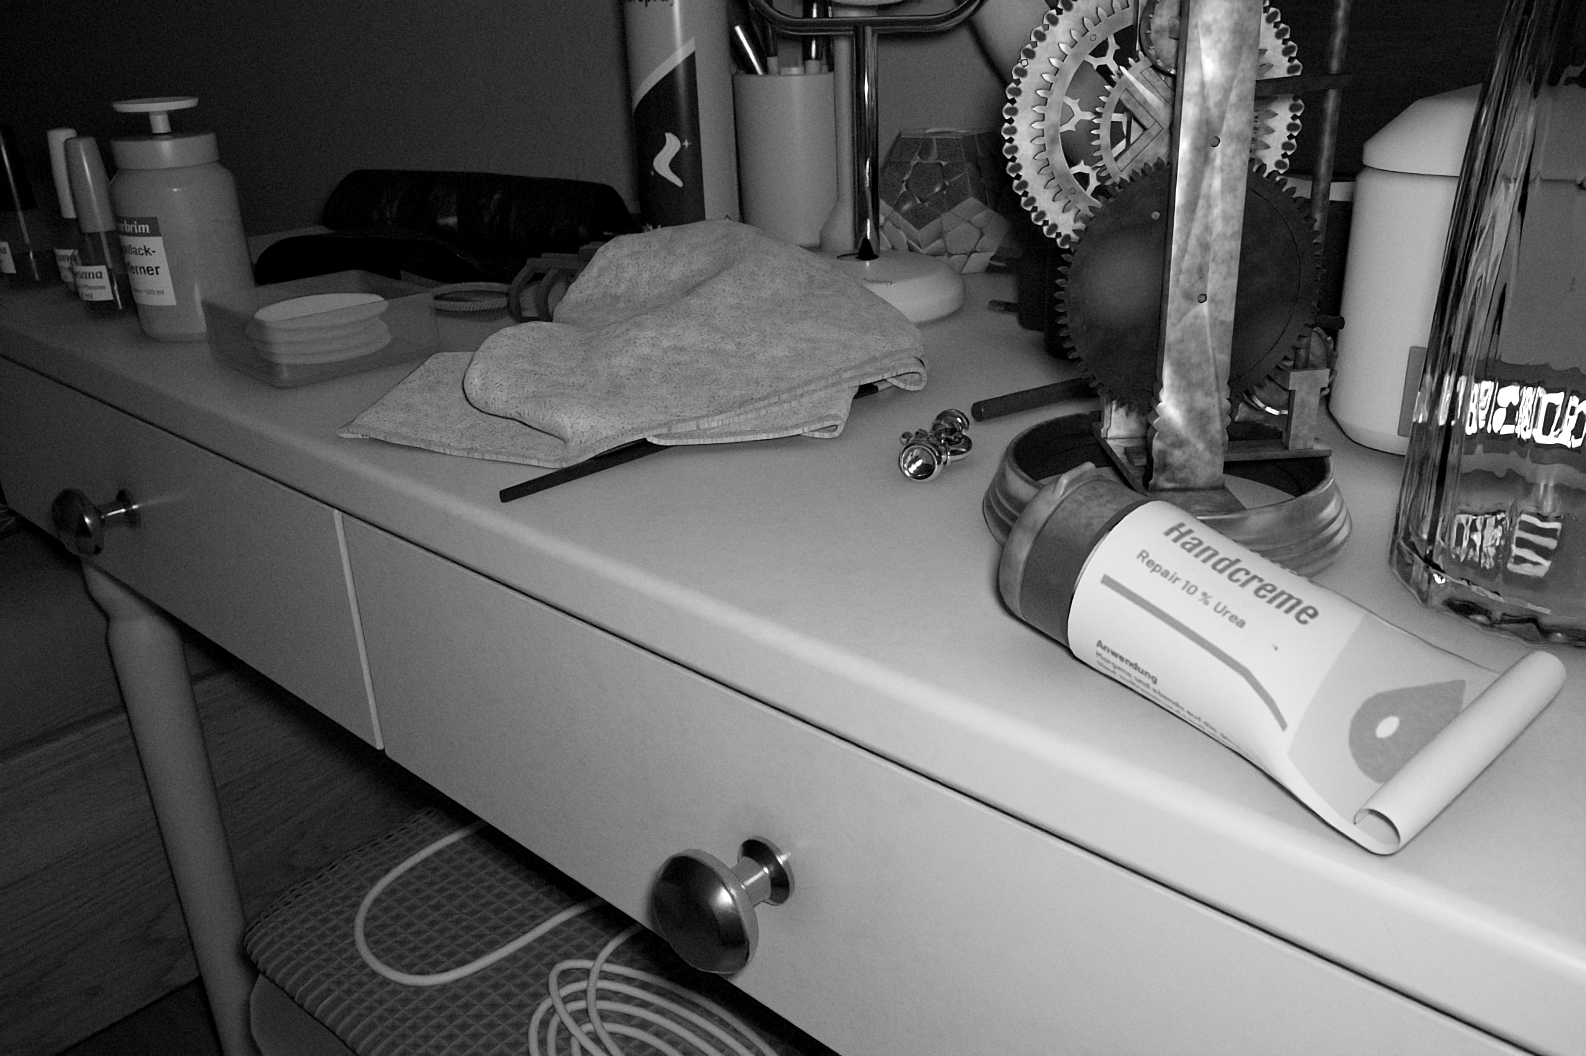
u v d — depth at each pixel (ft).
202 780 2.891
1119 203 1.087
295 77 4.147
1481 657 0.982
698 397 1.520
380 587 1.569
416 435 1.522
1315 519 1.118
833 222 2.403
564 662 1.332
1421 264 1.252
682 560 1.199
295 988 2.081
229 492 1.801
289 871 3.510
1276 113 1.196
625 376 1.563
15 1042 3.079
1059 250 1.706
